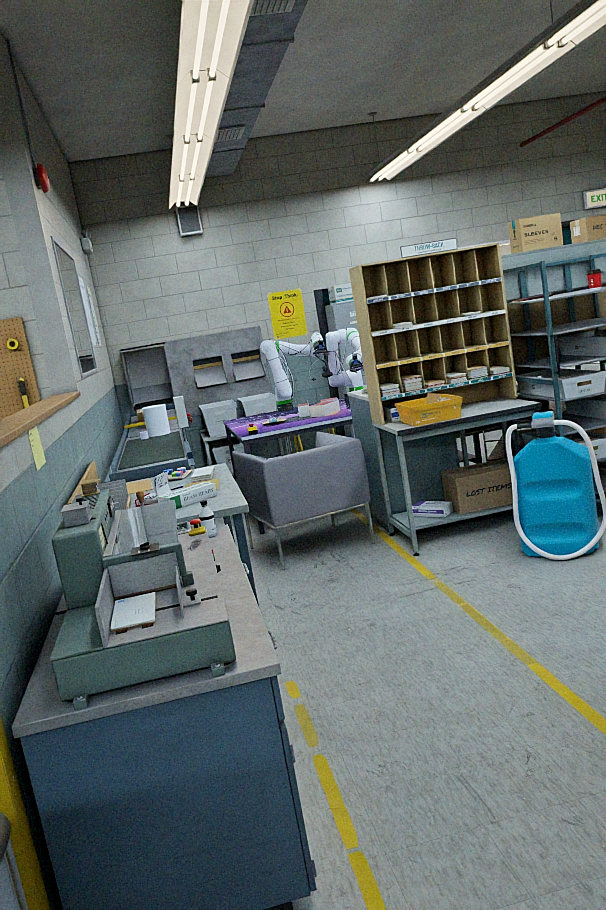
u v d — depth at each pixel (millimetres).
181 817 1897
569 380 4653
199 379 8005
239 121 5674
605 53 6859
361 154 7955
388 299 4802
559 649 3267
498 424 5470
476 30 5666
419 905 2017
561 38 4279
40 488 2837
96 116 6171
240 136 6047
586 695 2879
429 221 8182
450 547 4819
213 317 7920
